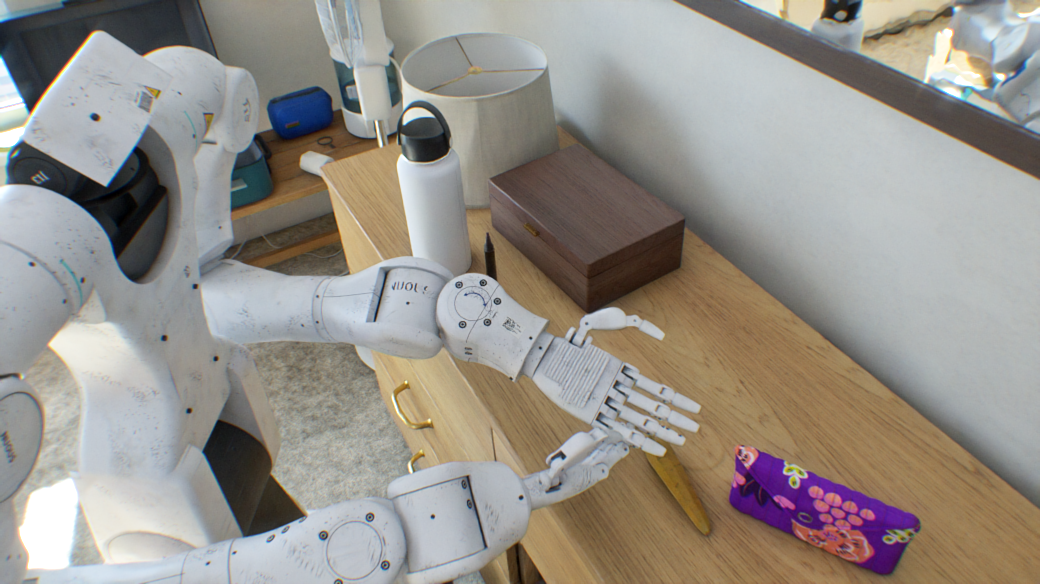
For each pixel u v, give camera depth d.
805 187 1.054
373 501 0.677
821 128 0.990
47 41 2.051
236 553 0.676
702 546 0.836
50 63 2.075
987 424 0.926
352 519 0.664
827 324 1.114
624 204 1.160
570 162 1.257
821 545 0.821
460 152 1.279
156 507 0.813
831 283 1.076
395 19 2.345
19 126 2.267
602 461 0.810
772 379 1.008
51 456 2.029
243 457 0.949
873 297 1.015
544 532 0.975
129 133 0.578
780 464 0.793
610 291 1.120
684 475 0.877
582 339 0.844
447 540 0.674
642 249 1.109
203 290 0.935
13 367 0.525
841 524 0.779
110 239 0.658
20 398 0.528
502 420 0.982
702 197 1.273
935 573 0.798
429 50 1.396
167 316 0.733
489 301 0.820
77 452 0.780
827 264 1.070
